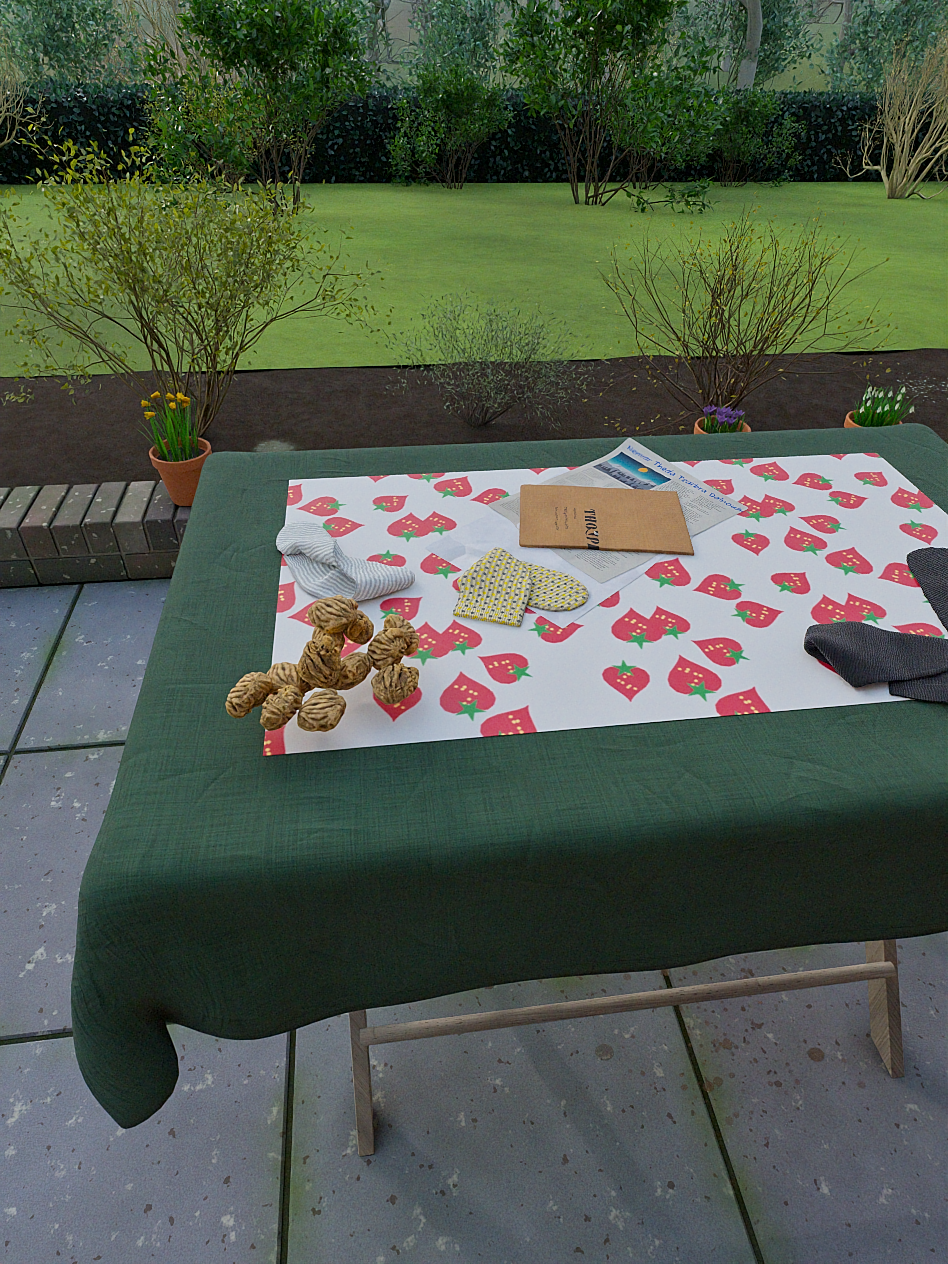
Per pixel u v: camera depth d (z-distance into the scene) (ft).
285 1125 3.644
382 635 2.382
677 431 9.505
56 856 4.721
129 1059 2.055
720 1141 3.638
